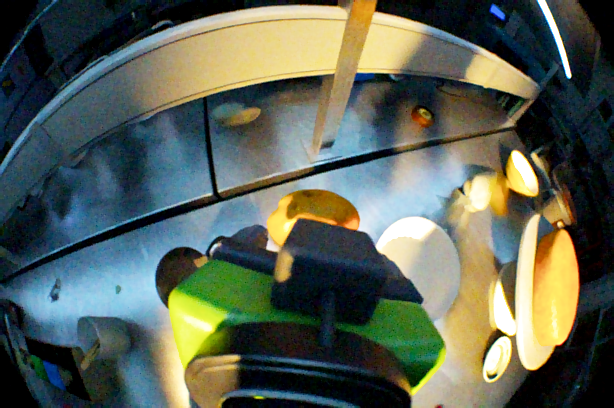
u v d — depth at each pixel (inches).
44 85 54.31
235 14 4.72
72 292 7.54
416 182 14.13
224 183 12.59
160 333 8.32
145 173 12.30
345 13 5.65
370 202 13.04
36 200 9.21
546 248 6.93
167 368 7.45
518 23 33.38
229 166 13.13
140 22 39.33
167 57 4.83
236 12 4.84
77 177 11.33
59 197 10.18
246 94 16.31
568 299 4.42
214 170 13.01
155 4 43.78
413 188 13.88
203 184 12.42
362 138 15.28
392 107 17.54
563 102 51.45
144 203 11.39
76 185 11.01
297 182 13.11
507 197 15.06
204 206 13.09
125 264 9.56
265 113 15.43
